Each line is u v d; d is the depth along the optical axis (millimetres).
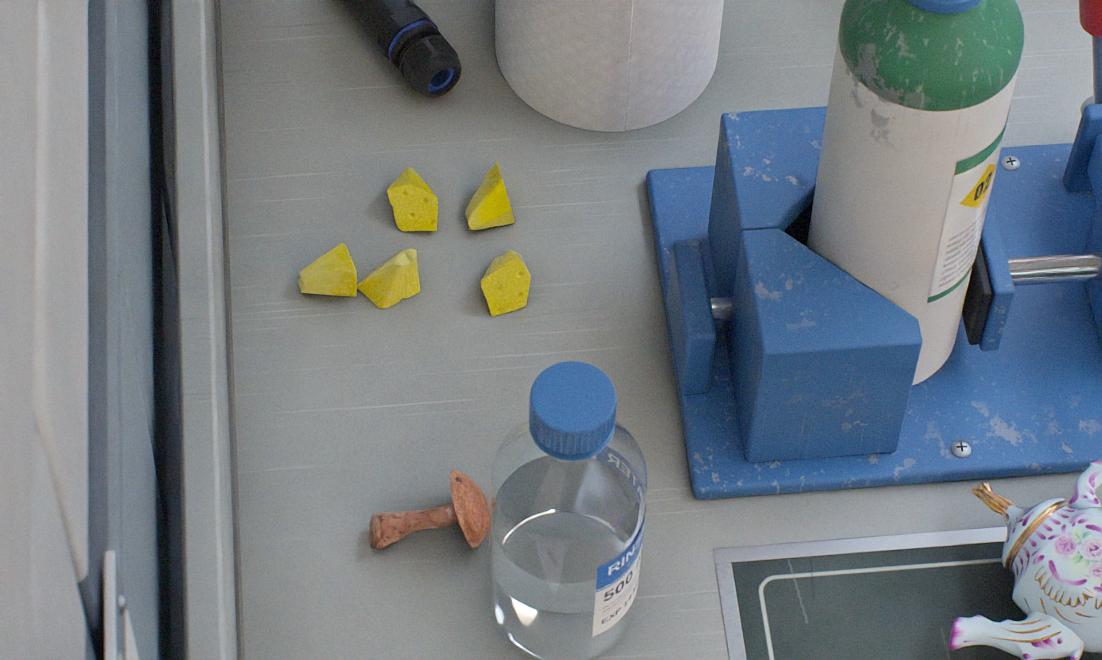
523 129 1429
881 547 1287
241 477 1299
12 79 774
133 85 1245
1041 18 1486
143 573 1111
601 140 1427
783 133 1297
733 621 1261
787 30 1475
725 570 1277
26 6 824
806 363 1233
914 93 1138
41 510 776
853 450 1300
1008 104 1175
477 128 1429
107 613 909
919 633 1261
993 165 1205
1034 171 1410
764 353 1224
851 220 1223
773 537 1289
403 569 1273
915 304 1259
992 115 1162
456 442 1315
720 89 1449
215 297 1262
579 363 1130
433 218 1382
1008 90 1160
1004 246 1381
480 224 1381
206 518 1181
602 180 1411
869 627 1262
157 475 1248
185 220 1275
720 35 1472
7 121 755
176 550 1338
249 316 1354
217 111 1419
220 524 1182
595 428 1112
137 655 983
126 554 1037
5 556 687
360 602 1262
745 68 1458
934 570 1281
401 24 1428
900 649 1256
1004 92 1157
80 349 910
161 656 1177
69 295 886
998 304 1285
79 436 888
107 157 1069
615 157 1420
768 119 1302
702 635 1257
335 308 1359
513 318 1358
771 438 1283
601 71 1390
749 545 1286
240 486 1297
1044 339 1348
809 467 1301
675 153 1423
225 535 1207
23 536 728
